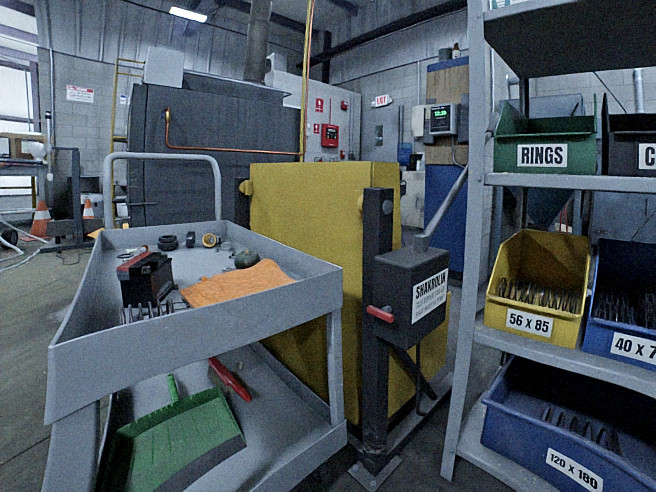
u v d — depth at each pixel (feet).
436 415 2.840
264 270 2.086
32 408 2.479
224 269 2.126
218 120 4.763
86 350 0.822
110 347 0.874
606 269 2.296
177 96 4.159
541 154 1.746
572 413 2.200
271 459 1.696
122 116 14.053
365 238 2.005
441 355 3.287
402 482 1.997
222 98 4.785
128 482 1.487
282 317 1.539
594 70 2.433
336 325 1.887
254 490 1.332
